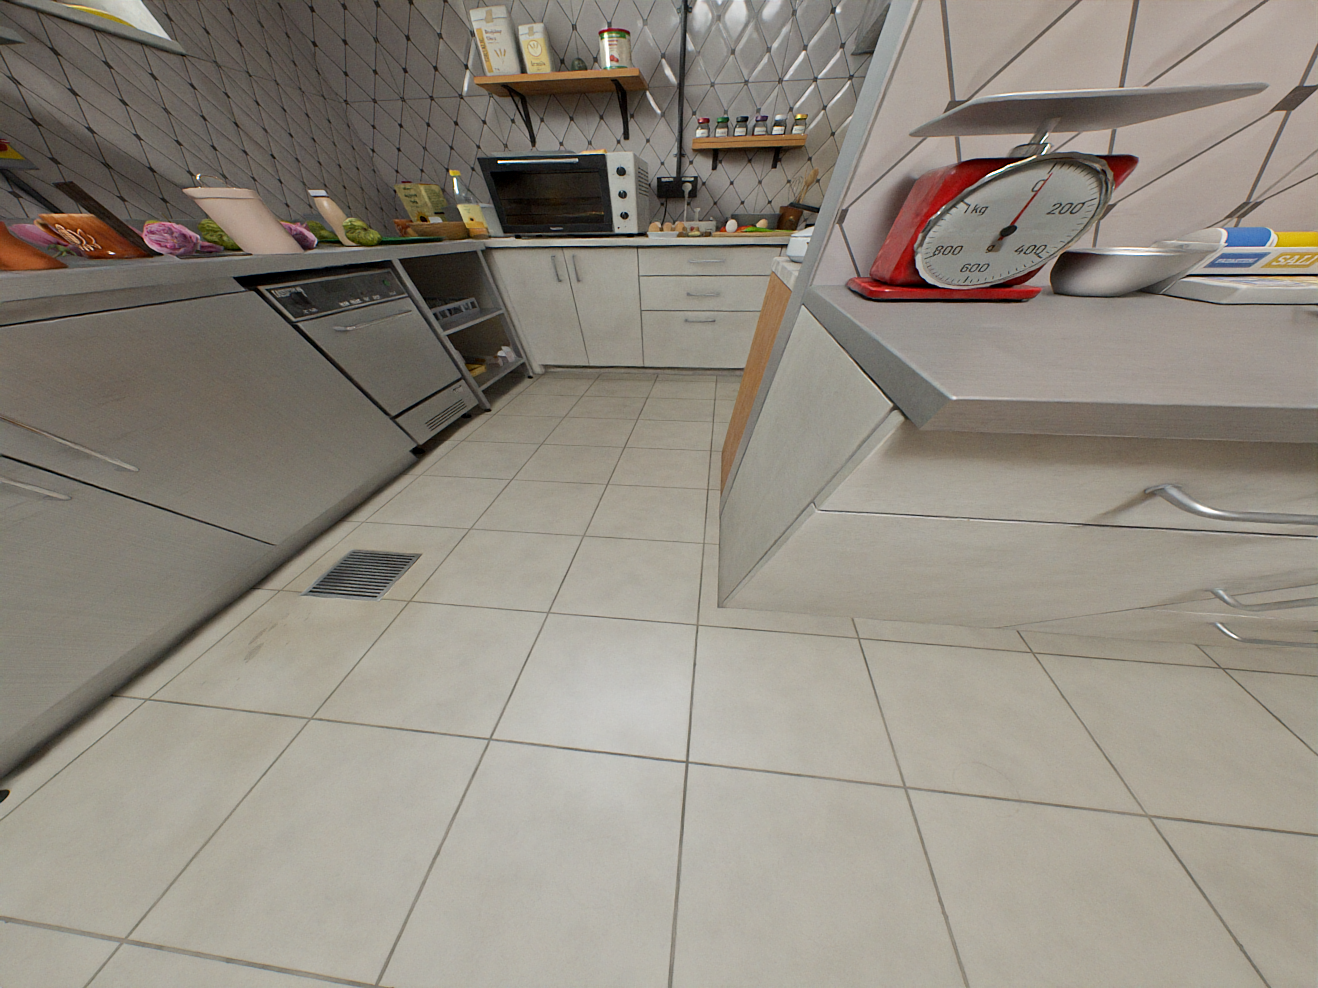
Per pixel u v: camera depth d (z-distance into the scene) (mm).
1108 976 437
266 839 544
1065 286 355
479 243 1481
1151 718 661
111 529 643
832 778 595
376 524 1119
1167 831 539
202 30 1091
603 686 718
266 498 874
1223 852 521
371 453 1140
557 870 514
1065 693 697
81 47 899
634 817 559
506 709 687
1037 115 248
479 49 1331
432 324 1333
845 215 378
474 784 595
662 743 639
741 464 813
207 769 616
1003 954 451
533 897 494
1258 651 759
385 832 549
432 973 445
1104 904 483
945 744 632
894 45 281
